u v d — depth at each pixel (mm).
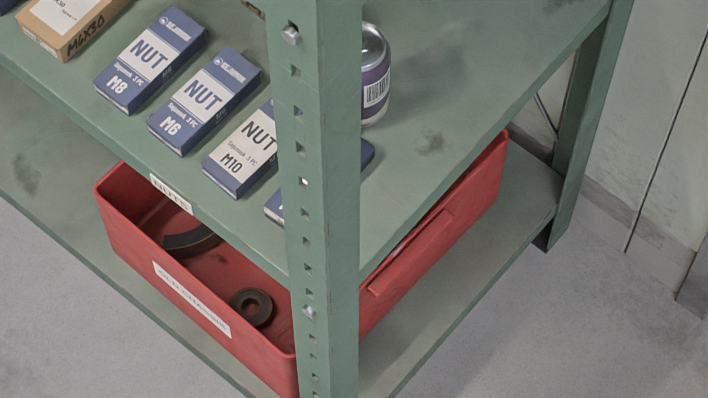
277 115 1042
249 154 1336
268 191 1344
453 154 1360
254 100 1382
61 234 1799
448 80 1390
